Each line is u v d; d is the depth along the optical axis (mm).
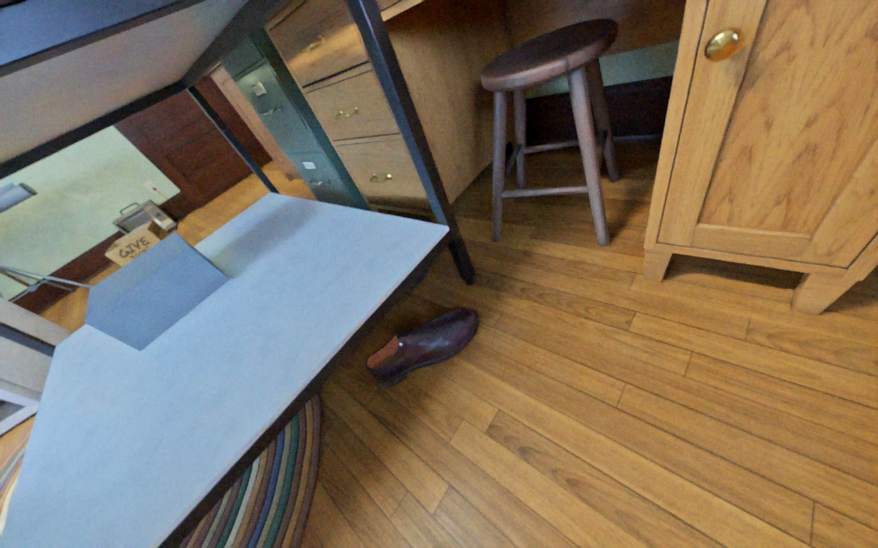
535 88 1165
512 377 642
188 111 2655
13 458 1118
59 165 2323
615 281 710
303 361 581
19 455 1118
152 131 2532
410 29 749
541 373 626
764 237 482
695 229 537
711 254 551
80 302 2216
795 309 535
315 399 789
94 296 883
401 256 704
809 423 435
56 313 2249
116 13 285
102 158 2473
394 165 948
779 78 362
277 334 672
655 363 561
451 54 866
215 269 932
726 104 400
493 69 701
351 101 854
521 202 1062
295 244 969
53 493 584
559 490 486
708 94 403
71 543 488
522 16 963
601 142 790
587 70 723
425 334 722
